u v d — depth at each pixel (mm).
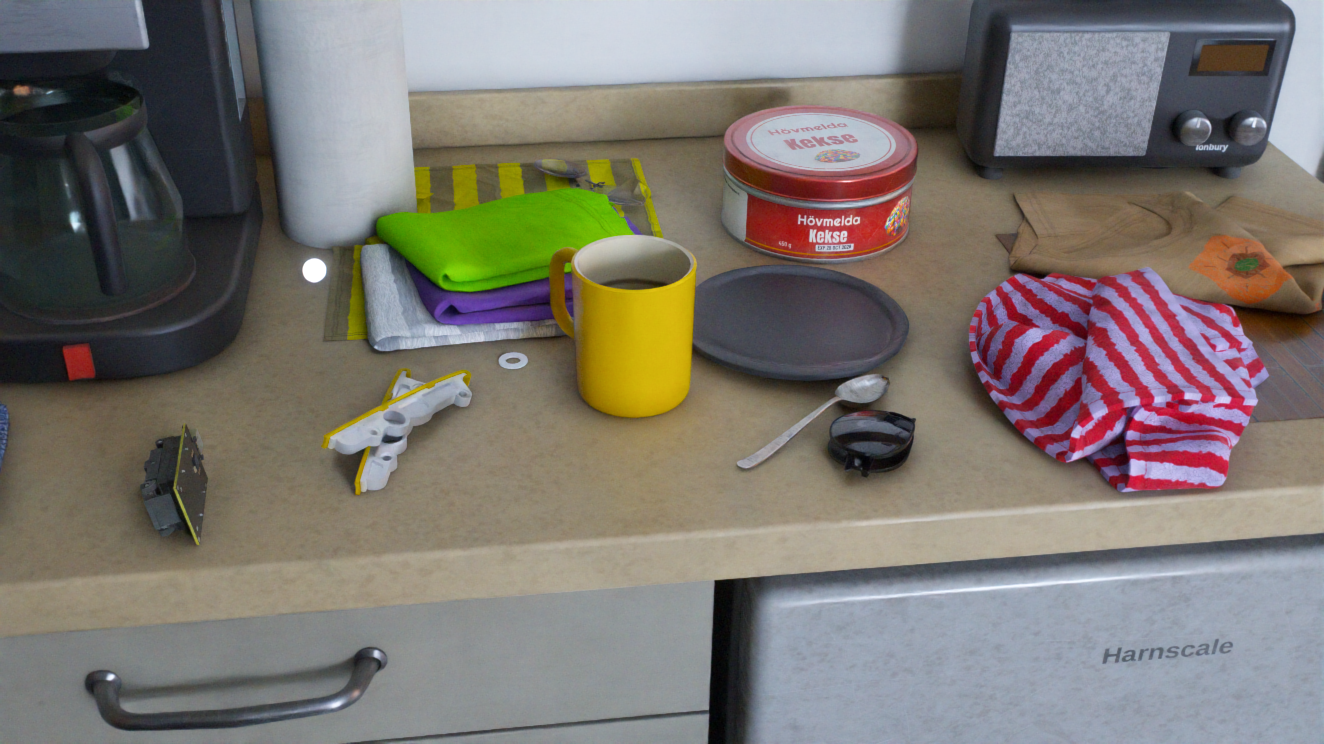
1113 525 894
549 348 1030
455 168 1289
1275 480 906
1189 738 1004
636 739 989
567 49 1313
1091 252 1152
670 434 940
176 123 1064
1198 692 981
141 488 827
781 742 952
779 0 1316
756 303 1075
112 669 897
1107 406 889
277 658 910
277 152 1133
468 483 892
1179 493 893
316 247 1157
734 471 907
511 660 937
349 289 1098
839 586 900
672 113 1341
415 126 1314
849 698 940
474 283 1055
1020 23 1201
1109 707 977
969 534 882
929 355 1029
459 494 883
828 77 1354
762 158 1142
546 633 930
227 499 876
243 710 874
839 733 955
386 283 1071
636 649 947
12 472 896
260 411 957
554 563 850
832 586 900
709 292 1085
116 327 968
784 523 863
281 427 942
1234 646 963
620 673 956
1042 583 913
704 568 868
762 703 933
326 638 907
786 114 1220
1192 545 937
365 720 947
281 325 1053
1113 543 901
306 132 1105
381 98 1110
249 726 936
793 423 953
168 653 896
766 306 1071
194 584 823
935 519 873
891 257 1156
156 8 1019
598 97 1323
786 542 866
